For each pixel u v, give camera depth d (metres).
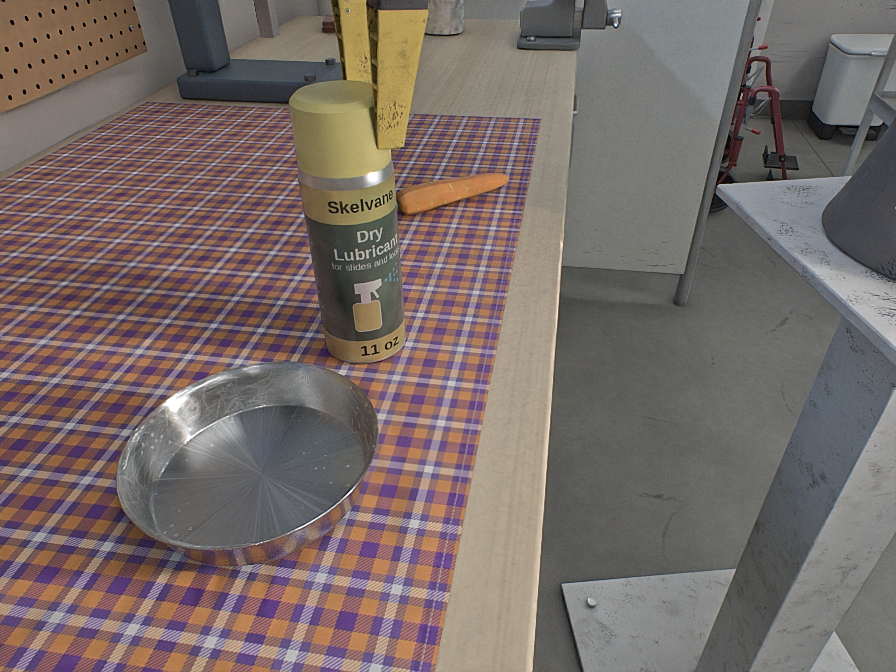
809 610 0.886
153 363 0.513
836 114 3.286
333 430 0.431
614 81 1.787
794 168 2.833
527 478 0.411
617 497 1.519
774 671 0.984
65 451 0.437
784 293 2.212
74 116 0.958
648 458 1.616
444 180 0.726
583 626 1.254
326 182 0.417
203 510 0.379
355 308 0.472
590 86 1.806
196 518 0.375
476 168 0.827
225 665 0.319
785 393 1.803
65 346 0.533
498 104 1.044
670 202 1.961
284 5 1.603
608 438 1.674
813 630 0.919
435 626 0.332
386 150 0.426
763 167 3.100
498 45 1.373
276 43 1.420
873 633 1.252
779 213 0.667
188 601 0.347
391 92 0.390
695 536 1.430
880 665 1.204
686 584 1.322
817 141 3.357
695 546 1.410
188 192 0.780
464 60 1.276
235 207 0.744
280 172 0.827
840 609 0.891
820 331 2.033
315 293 0.592
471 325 0.547
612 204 1.997
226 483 0.395
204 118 1.007
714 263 2.384
